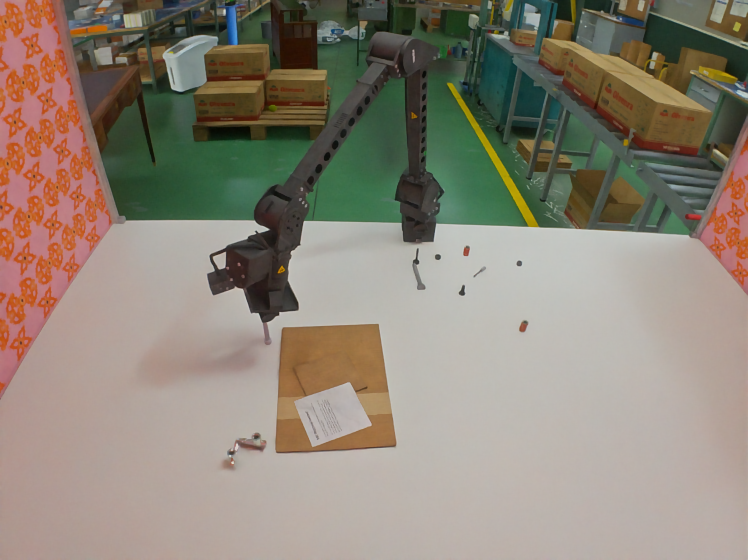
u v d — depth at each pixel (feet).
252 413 2.602
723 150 12.151
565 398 2.778
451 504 2.227
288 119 11.888
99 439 2.362
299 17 18.599
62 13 2.809
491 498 2.255
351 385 2.774
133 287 3.394
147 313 3.184
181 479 2.238
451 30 17.378
